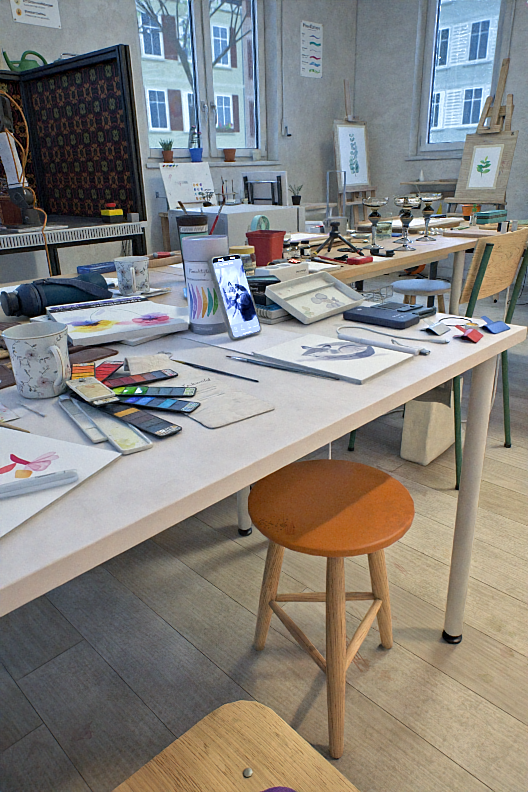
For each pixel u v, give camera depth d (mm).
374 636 1335
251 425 685
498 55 4752
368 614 1179
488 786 1015
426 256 1984
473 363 926
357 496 1073
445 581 1503
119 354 968
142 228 2566
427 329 1030
